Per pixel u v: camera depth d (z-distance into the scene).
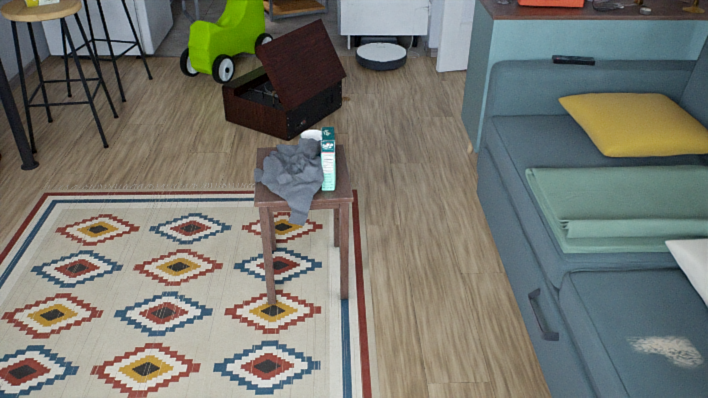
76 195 2.575
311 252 2.280
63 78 3.621
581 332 1.461
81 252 2.260
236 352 1.869
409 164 2.842
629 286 1.517
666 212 1.711
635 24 2.323
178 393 1.739
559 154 2.045
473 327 1.979
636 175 1.850
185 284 2.123
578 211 1.709
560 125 2.240
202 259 2.237
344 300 2.068
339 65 3.163
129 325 1.957
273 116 2.944
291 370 1.814
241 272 2.180
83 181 2.677
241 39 3.703
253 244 2.315
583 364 1.500
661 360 1.314
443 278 2.177
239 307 2.032
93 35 3.503
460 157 2.904
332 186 1.842
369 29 4.027
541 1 2.359
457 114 3.294
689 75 2.310
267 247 1.906
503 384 1.789
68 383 1.763
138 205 2.520
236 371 1.808
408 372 1.821
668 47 2.381
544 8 2.361
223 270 2.187
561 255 1.635
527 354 1.887
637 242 1.627
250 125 3.064
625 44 2.367
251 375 1.797
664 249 1.620
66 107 3.294
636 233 1.603
